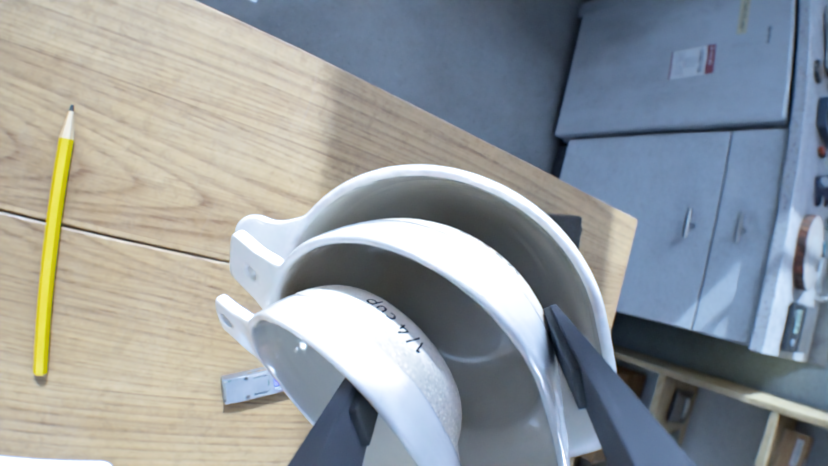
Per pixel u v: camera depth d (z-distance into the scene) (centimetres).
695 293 121.1
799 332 111.9
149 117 26.1
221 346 29.9
